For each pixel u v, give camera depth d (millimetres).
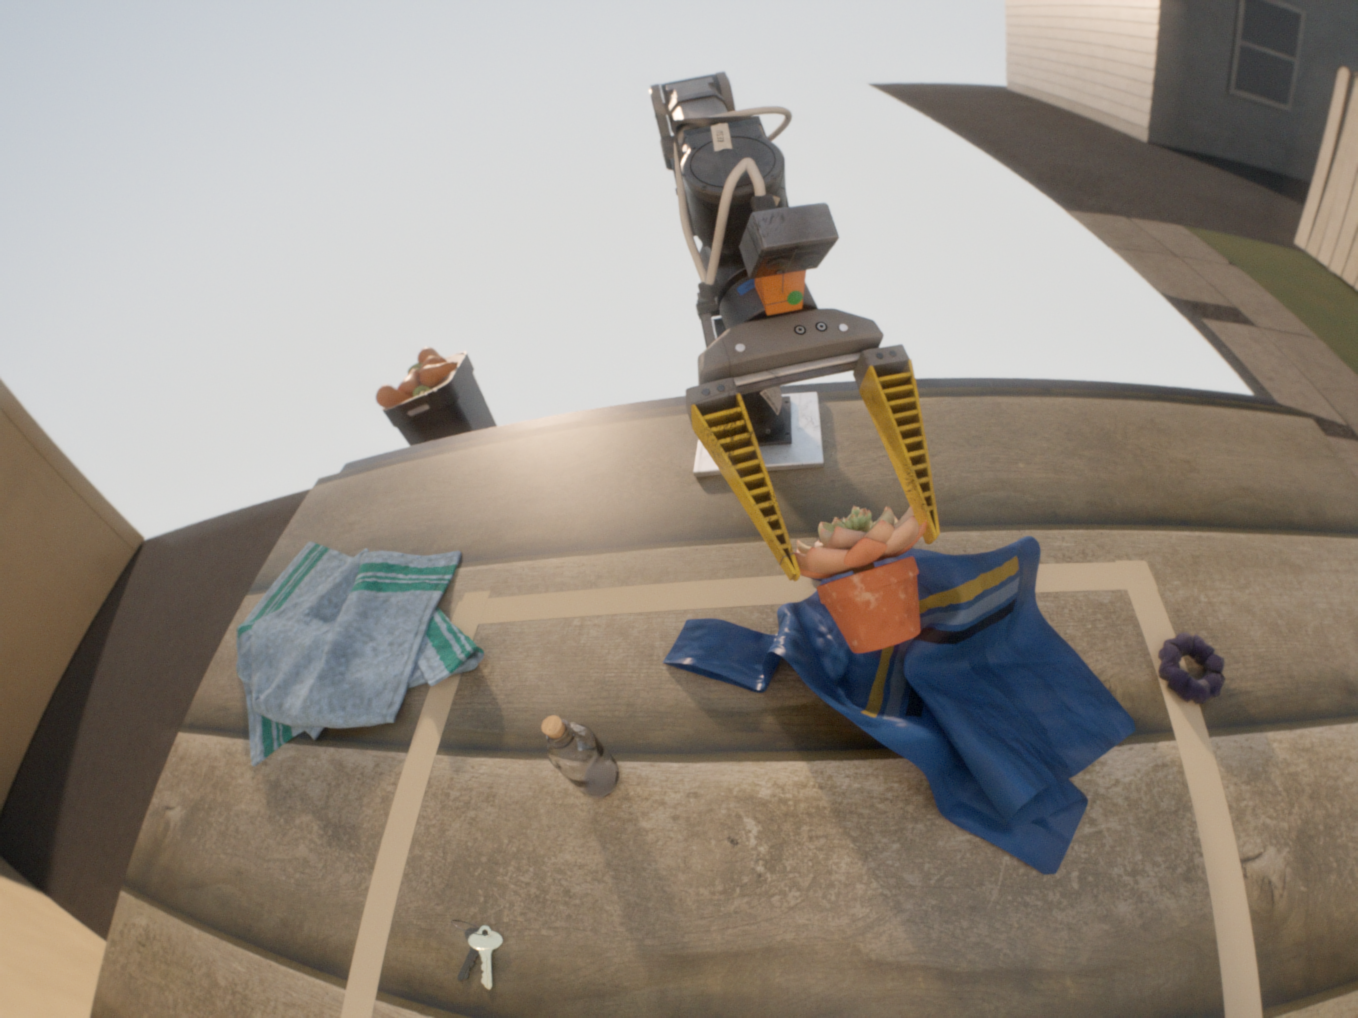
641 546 628
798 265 280
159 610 2187
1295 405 1557
